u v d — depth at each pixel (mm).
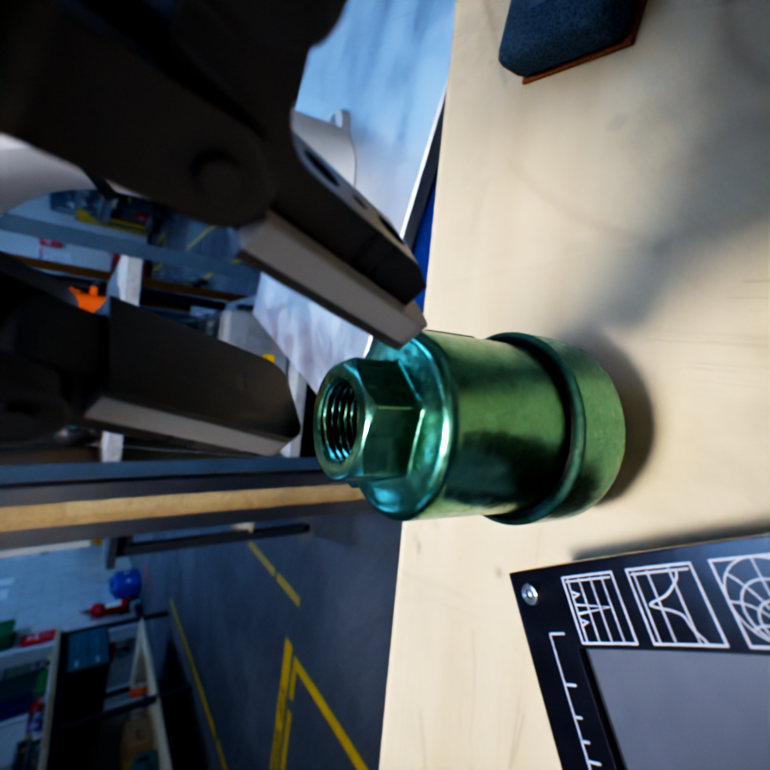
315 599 2277
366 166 494
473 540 189
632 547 137
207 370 88
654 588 103
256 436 89
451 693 192
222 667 3316
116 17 55
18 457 1254
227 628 3324
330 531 2218
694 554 97
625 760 108
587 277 157
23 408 65
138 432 83
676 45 142
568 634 118
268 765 2520
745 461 117
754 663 91
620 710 110
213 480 1193
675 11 143
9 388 62
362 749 1836
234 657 3138
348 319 75
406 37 449
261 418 91
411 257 76
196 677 3810
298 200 62
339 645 2050
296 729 2303
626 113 152
